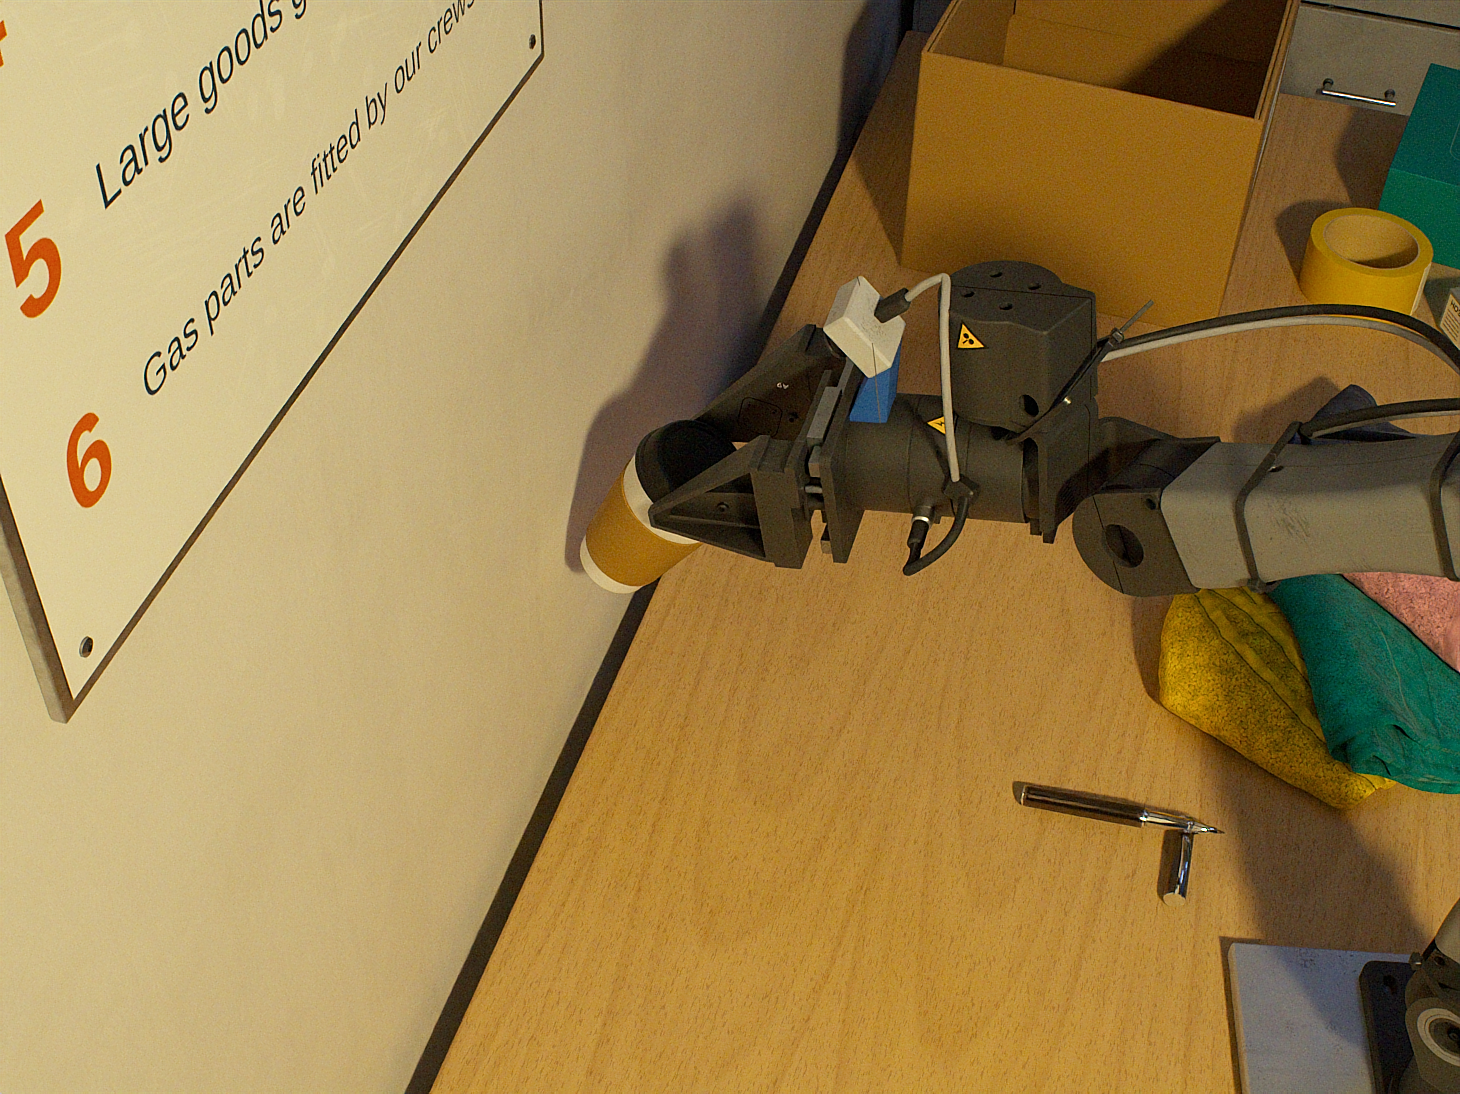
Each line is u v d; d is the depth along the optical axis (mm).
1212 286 1464
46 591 551
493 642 1019
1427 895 1104
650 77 1084
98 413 559
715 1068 1014
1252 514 822
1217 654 1174
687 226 1243
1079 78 1759
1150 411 1428
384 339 782
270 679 740
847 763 1172
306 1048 864
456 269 846
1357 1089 993
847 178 1654
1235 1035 1033
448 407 874
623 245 1104
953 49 1502
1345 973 1048
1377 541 780
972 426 938
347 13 666
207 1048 751
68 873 611
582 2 937
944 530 1328
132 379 575
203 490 637
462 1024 1032
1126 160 1419
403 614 873
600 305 1083
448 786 994
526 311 955
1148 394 1443
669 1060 1018
